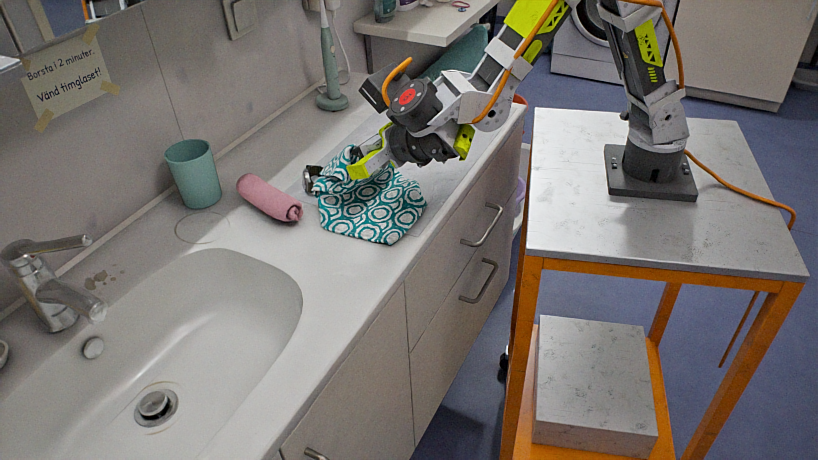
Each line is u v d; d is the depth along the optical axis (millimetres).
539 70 3367
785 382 1660
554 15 706
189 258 920
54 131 819
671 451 1303
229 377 877
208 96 1071
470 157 1092
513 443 1210
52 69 789
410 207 941
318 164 1094
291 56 1256
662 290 1970
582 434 1257
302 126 1213
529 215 918
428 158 852
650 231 876
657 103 855
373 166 812
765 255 824
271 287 915
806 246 2110
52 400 774
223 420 818
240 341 927
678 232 872
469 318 1316
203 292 957
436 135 773
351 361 790
